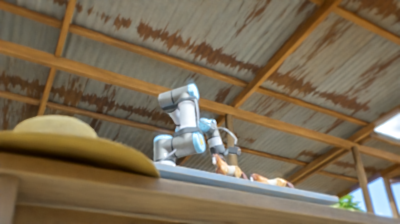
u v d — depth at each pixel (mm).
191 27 3136
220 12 3026
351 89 3995
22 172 564
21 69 3411
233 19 3102
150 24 3092
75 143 566
